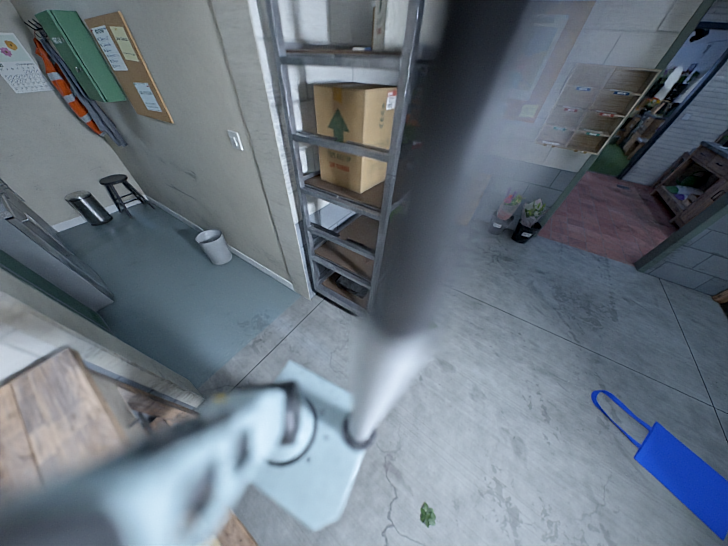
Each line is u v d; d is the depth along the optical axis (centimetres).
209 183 169.2
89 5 117.9
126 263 223.7
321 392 59.8
